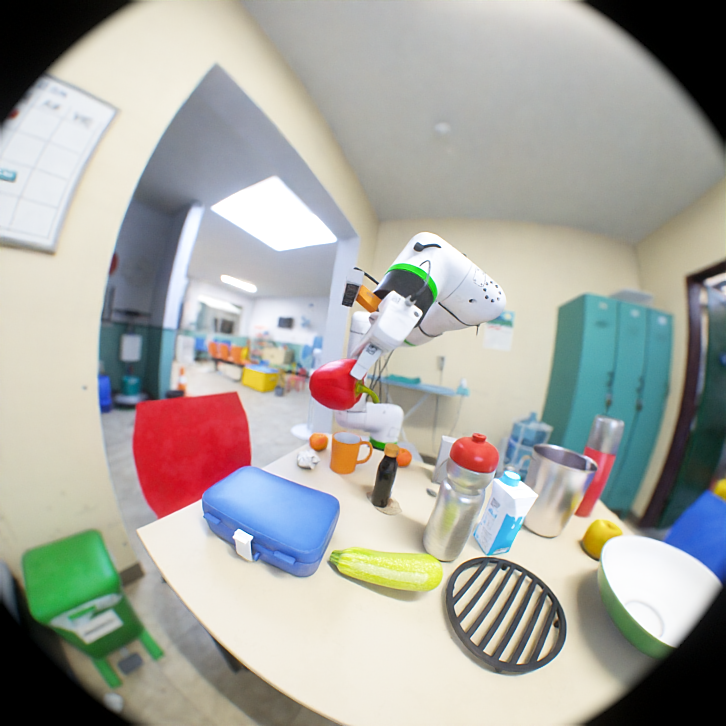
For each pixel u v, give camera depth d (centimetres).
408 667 10.0
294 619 14.7
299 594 18.1
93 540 26.4
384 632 14.2
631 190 65.2
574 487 25.2
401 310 23.5
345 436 55.2
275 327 704.6
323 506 27.9
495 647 10.6
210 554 20.1
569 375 120.0
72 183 19.1
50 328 24.9
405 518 35.3
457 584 20.6
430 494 43.8
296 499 28.3
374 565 20.8
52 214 17.9
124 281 175.7
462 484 24.6
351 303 35.4
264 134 72.9
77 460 31.3
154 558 15.9
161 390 193.7
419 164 125.2
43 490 20.5
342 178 130.9
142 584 38.7
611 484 91.1
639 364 86.8
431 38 36.4
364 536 29.9
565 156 74.2
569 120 50.8
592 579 15.1
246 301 726.7
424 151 111.9
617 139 42.3
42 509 18.7
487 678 7.3
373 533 30.8
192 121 81.4
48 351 25.0
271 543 20.5
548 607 13.7
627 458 87.4
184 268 195.0
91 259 31.1
